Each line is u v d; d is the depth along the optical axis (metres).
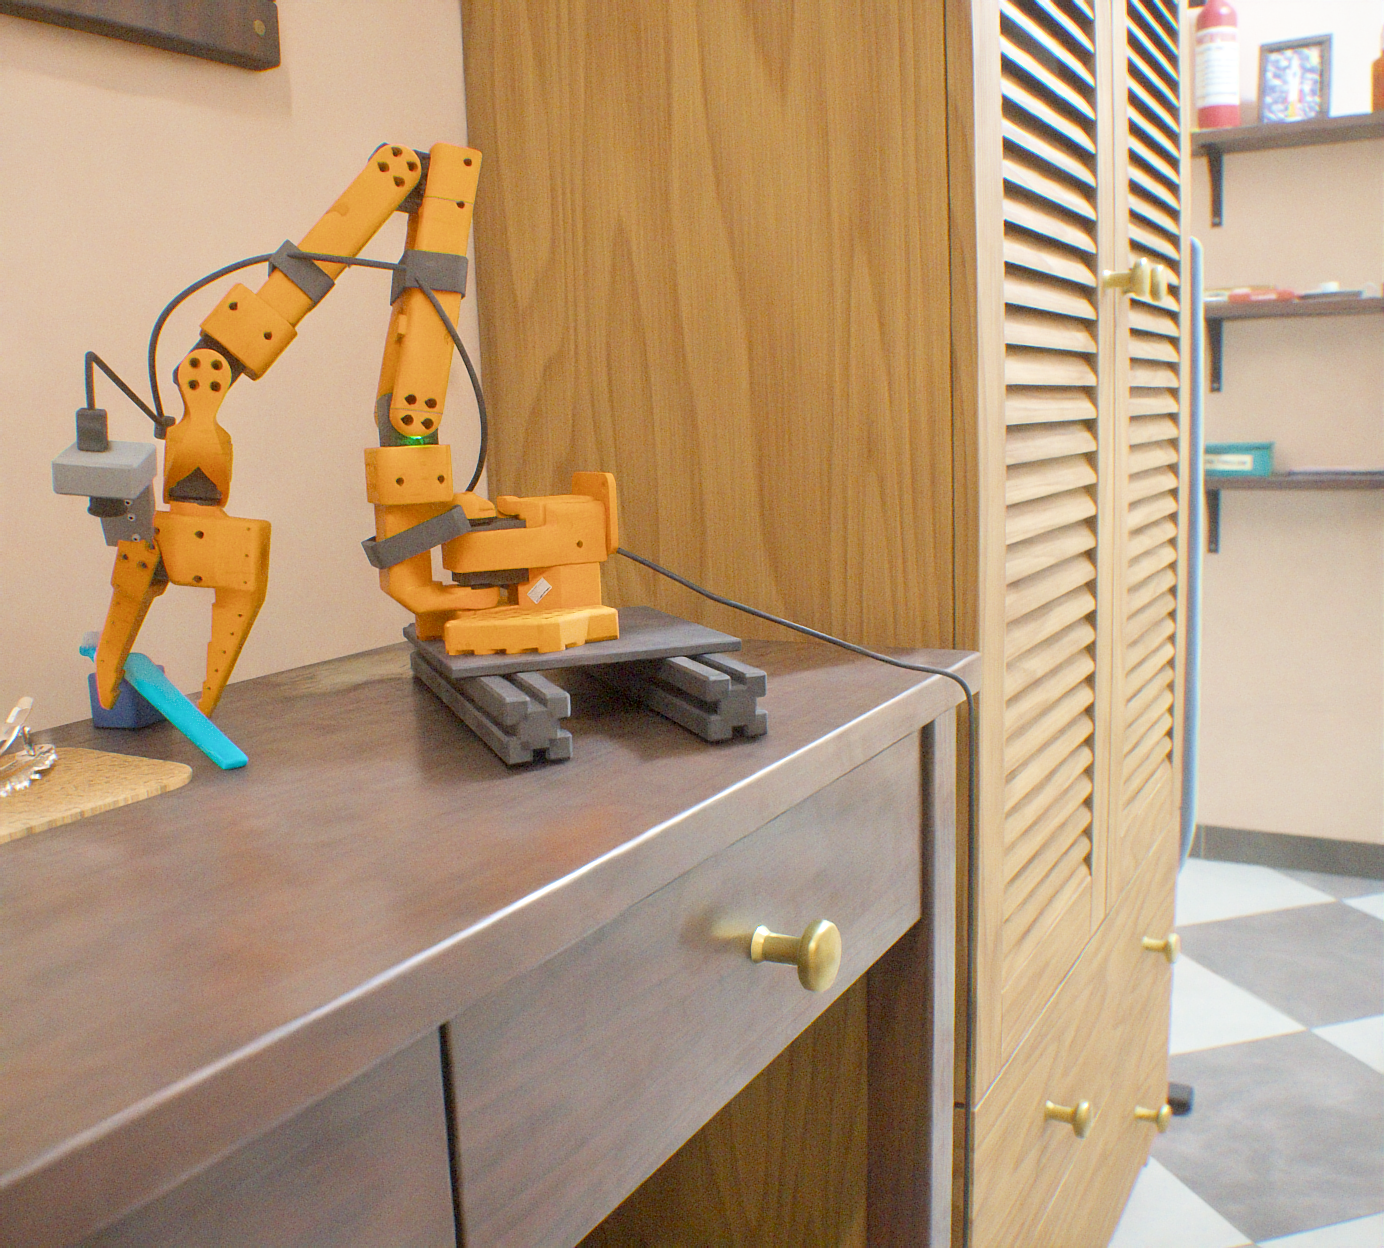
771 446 0.913
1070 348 1.029
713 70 0.889
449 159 0.635
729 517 0.940
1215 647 2.678
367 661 0.874
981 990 0.907
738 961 0.594
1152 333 1.483
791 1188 1.006
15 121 0.692
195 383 0.619
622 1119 0.516
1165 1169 1.637
